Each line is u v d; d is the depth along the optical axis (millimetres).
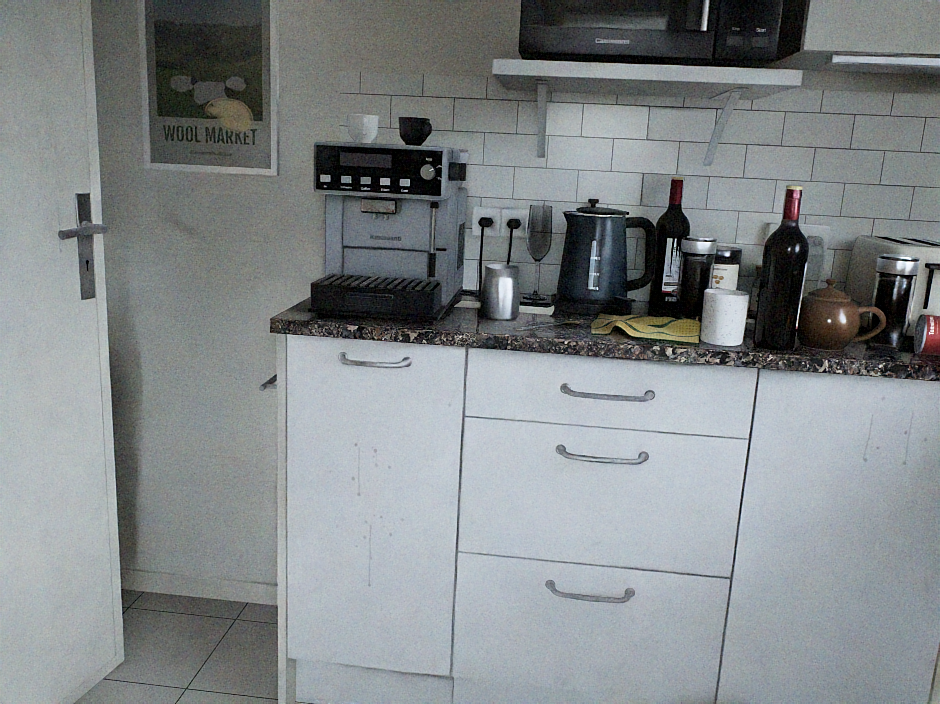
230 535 2289
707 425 1597
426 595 1746
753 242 1951
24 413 1631
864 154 1881
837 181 1900
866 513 1599
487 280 1695
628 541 1667
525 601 1722
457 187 1772
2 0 1479
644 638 1710
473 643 1758
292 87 2003
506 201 1996
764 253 1531
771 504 1617
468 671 1774
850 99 1859
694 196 1943
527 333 1584
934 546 1598
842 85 1862
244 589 2305
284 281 2112
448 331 1574
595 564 1694
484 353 1616
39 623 1732
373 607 1766
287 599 1796
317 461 1707
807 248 1504
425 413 1657
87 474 1825
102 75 2049
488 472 1669
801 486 1602
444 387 1641
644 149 1933
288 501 1735
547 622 1727
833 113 1870
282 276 2109
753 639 1683
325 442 1696
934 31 1520
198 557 2316
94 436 1834
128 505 2305
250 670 2018
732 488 1619
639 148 1934
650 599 1689
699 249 1728
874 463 1576
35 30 1557
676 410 1597
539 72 1557
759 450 1596
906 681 1665
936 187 1879
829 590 1641
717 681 1727
